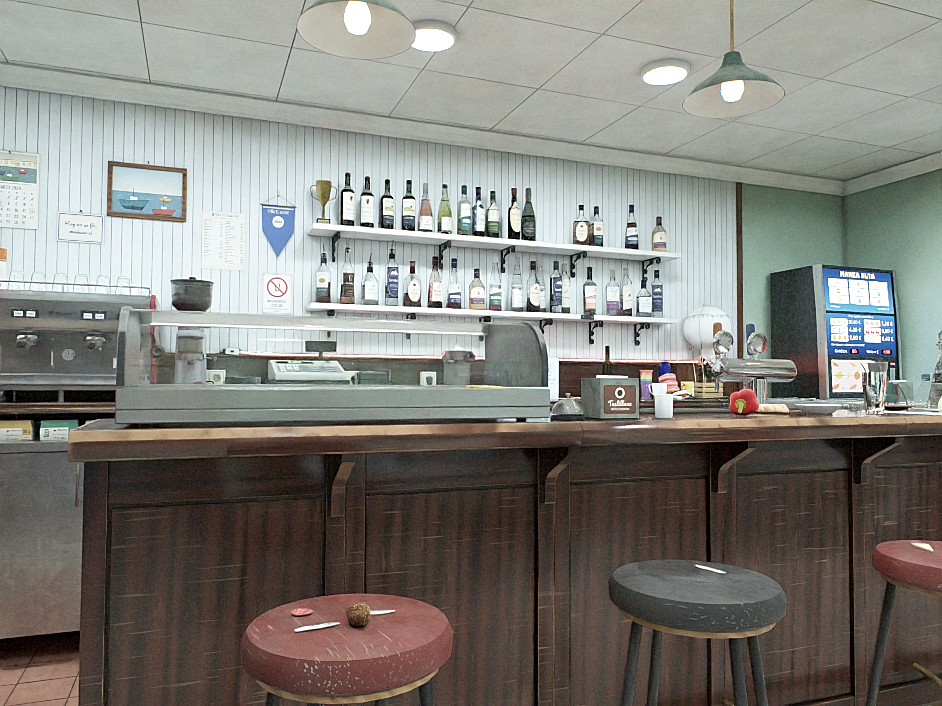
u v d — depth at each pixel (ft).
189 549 4.973
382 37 5.835
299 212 12.481
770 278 16.057
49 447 9.380
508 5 9.061
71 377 9.574
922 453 7.519
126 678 4.809
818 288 14.808
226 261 12.018
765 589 4.428
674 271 15.263
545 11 9.202
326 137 12.690
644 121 13.064
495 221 13.443
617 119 12.973
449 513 5.660
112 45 10.207
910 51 10.252
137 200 11.548
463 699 5.654
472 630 5.699
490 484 5.764
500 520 5.814
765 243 16.174
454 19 9.418
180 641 4.935
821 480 7.046
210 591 5.013
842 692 7.059
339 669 3.275
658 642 5.089
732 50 6.796
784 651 6.816
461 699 5.648
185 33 9.842
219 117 12.054
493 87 11.590
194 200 11.873
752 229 16.053
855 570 7.125
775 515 6.827
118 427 4.444
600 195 14.667
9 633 9.163
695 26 9.568
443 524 5.639
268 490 5.148
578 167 14.502
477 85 11.516
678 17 9.334
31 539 9.281
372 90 11.738
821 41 9.967
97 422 4.945
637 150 14.702
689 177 15.478
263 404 4.626
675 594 4.314
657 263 14.476
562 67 10.841
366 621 3.675
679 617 4.196
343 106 12.429
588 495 6.111
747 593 4.327
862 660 7.122
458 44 10.116
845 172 16.153
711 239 15.638
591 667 6.070
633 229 14.341
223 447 4.424
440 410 5.055
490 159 13.812
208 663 4.994
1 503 9.175
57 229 11.119
